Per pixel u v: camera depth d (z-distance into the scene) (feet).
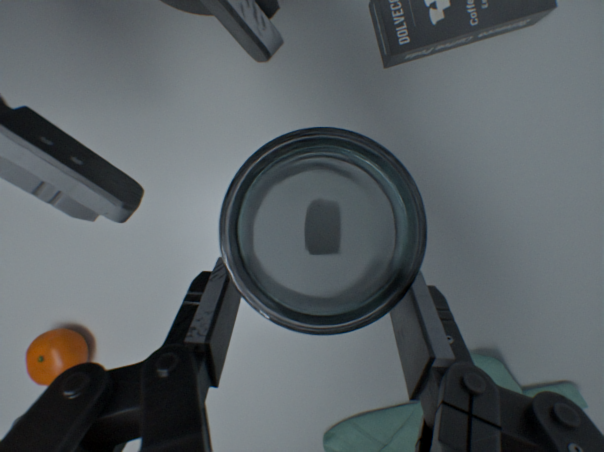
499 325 1.421
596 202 1.369
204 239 1.379
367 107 1.327
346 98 1.323
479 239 1.383
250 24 0.267
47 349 1.272
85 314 1.410
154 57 1.305
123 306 1.407
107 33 1.295
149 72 1.311
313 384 1.445
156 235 1.377
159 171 1.350
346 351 1.431
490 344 1.430
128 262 1.388
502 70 1.315
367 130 1.336
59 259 1.385
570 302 1.412
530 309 1.414
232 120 1.331
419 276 0.357
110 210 0.294
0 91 1.316
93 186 0.282
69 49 1.301
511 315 1.417
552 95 1.325
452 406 0.238
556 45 1.306
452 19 1.176
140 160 1.345
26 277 1.393
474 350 1.432
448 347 0.284
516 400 0.261
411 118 1.332
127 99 1.321
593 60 1.312
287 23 1.294
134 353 1.428
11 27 1.292
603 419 1.467
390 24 1.177
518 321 1.420
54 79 1.312
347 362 1.436
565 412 0.234
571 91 1.324
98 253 1.383
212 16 1.290
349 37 1.300
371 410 1.459
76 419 0.217
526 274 1.399
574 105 1.329
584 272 1.399
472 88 1.321
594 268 1.397
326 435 1.457
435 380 0.273
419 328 0.302
